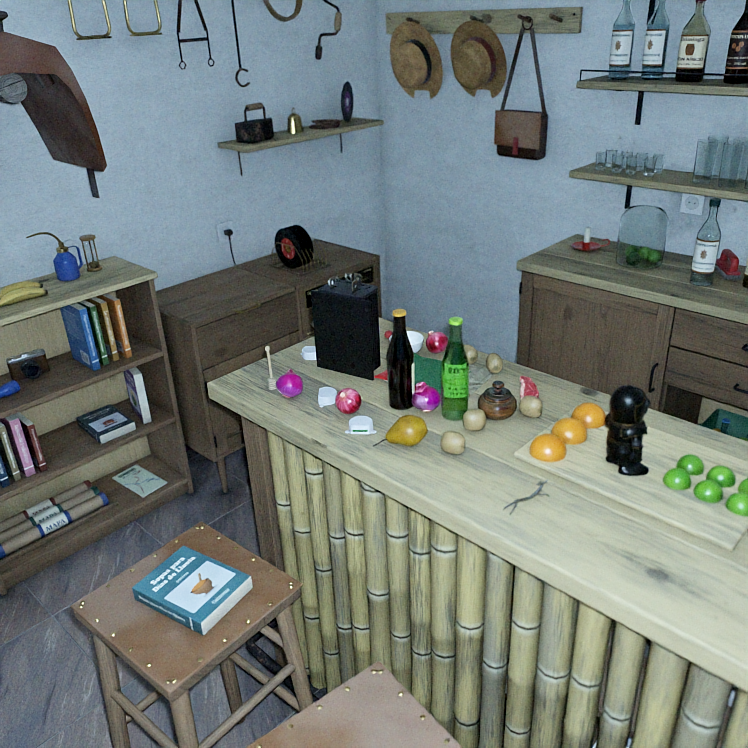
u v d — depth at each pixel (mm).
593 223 2987
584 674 1291
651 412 1553
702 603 1067
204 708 2095
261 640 2311
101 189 2671
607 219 2937
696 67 2375
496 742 1590
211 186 3008
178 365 2779
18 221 2491
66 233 2625
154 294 2621
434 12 3131
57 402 2780
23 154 2440
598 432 1469
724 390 2391
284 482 1826
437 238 3612
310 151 3337
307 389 1709
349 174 3558
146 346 2760
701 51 2352
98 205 2681
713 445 1432
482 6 2986
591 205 2965
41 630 2386
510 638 1550
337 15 3143
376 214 3782
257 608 1468
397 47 3302
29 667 2253
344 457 1455
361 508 1634
